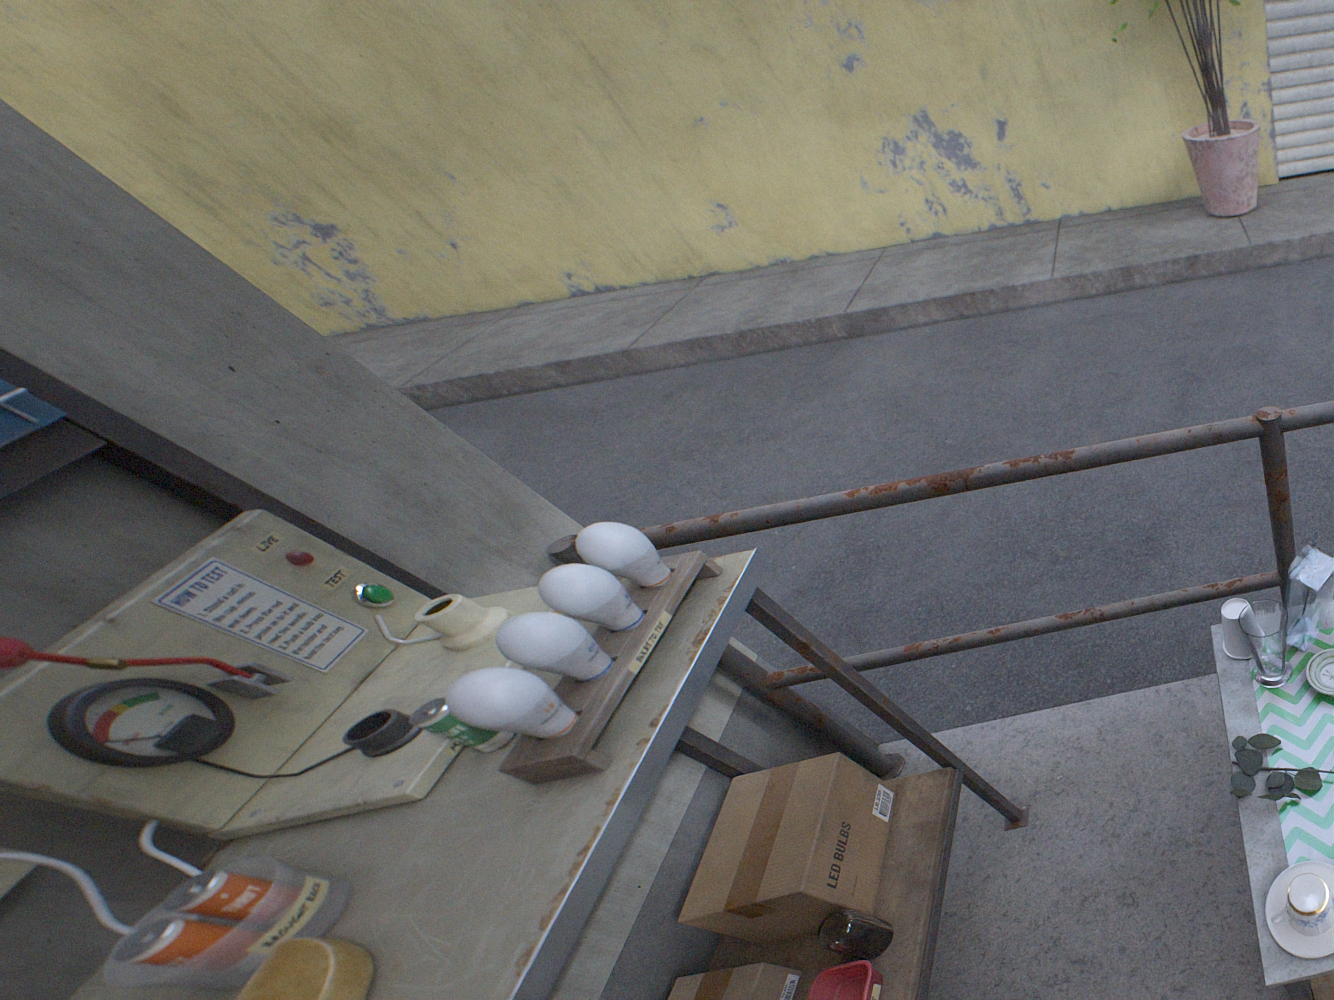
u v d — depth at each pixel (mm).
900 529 2261
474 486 882
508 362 3247
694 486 2566
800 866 935
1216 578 1961
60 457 553
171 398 639
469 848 553
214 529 649
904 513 2323
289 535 646
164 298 648
